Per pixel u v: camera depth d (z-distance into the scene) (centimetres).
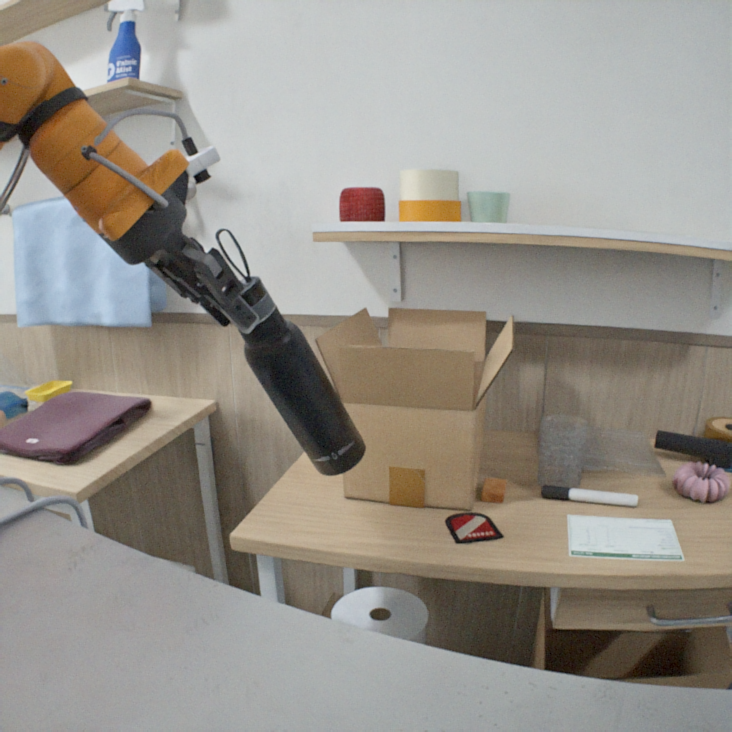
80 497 78.7
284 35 96.6
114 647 22.5
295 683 21.2
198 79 102.8
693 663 90.3
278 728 18.7
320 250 106.5
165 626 24.3
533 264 97.7
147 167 44.6
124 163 44.1
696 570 58.6
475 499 80.5
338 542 70.4
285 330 59.8
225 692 20.4
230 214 108.9
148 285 106.3
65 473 83.8
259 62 99.2
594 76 85.5
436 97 93.7
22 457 89.1
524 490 82.5
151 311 113.8
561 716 18.5
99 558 29.5
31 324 115.3
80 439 89.8
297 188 104.4
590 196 91.9
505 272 99.3
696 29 76.6
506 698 19.8
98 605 25.3
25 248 111.9
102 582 27.3
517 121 91.5
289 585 128.9
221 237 110.6
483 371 89.3
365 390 75.3
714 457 84.1
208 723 18.7
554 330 99.2
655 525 69.8
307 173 103.1
